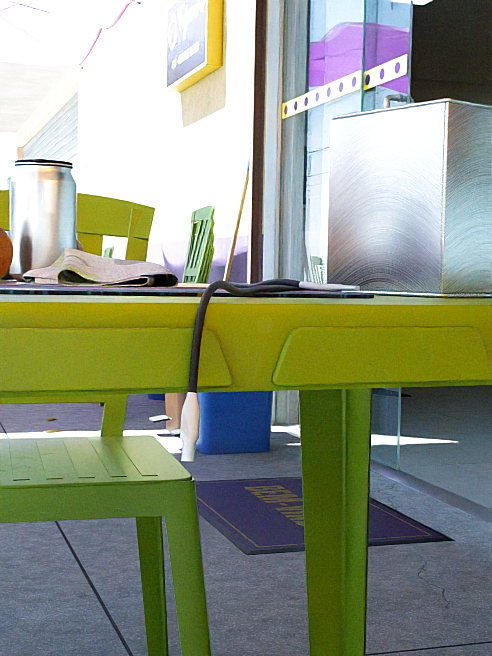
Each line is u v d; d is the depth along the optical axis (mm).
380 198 794
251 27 4940
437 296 751
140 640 2005
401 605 2246
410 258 770
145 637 2022
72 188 1025
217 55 5384
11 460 1504
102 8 5401
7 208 1769
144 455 1571
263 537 2769
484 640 2045
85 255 941
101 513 1369
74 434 4444
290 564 2539
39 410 5163
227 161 5313
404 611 2207
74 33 6062
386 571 2498
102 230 1798
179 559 1393
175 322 555
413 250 768
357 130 812
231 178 5247
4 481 1365
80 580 2380
